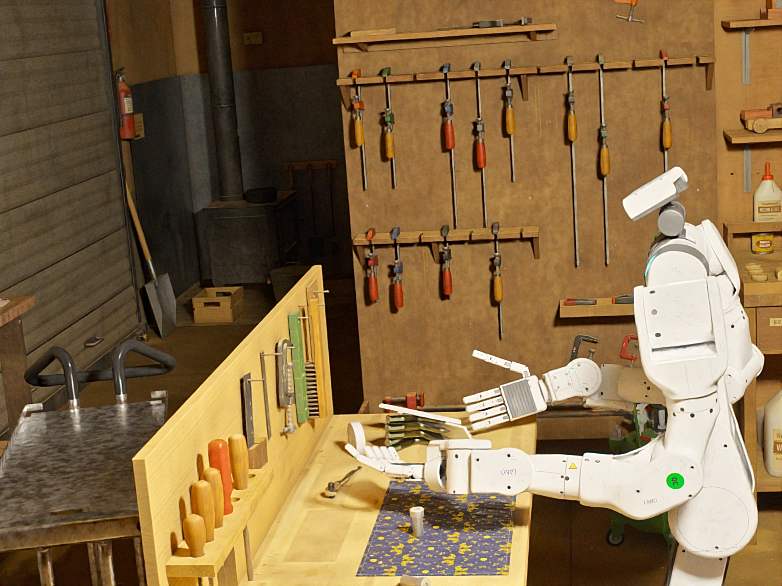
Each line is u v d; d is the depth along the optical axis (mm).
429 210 4645
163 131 8318
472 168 4592
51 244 6389
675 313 2099
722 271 2535
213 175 8837
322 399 2761
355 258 4720
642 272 4594
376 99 4582
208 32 8033
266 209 8015
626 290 4616
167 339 7580
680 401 2130
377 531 2365
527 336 4700
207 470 1913
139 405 3093
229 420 2168
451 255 4671
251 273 8119
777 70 4398
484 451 2249
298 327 2642
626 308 4432
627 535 4388
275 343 2517
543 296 4660
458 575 2159
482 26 4328
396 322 4753
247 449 2239
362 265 4718
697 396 2114
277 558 2281
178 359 7112
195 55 8700
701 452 2149
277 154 8746
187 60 8715
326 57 8589
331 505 2510
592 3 4413
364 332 4778
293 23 8567
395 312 4745
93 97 7100
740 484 2302
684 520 2341
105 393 6547
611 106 4481
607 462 2221
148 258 7591
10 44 6075
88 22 7079
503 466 2236
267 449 2420
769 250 4441
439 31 4285
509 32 4452
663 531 4147
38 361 3169
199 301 7856
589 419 4457
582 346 4682
